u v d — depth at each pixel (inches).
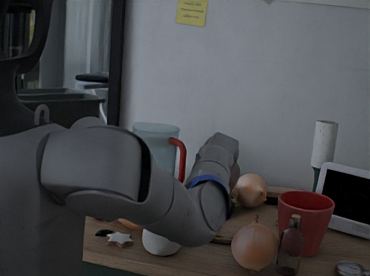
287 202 32.37
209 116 44.62
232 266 28.47
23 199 15.03
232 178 30.98
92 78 46.60
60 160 15.40
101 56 45.86
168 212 18.02
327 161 36.92
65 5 45.87
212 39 43.05
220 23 42.54
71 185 15.07
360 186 33.70
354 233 33.54
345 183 34.52
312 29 40.28
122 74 46.24
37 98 48.90
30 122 16.39
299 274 27.63
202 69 43.90
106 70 46.01
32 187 15.12
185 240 20.33
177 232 19.35
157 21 44.16
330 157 36.91
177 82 44.83
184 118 45.36
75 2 45.50
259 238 27.00
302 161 42.94
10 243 15.31
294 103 42.10
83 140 15.80
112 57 45.14
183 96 44.94
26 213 15.18
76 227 18.28
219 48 43.04
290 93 42.03
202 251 30.42
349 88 40.38
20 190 14.96
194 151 45.74
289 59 41.43
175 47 44.19
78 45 46.33
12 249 15.37
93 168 15.31
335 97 40.91
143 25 44.63
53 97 48.31
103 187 15.08
